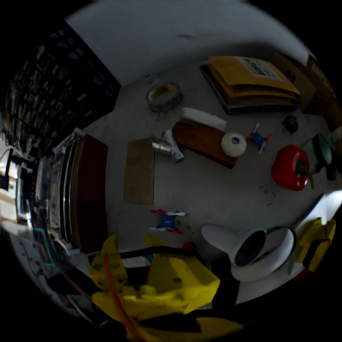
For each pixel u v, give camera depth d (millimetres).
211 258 151
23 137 251
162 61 330
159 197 215
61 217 180
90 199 205
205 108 242
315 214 71
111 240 85
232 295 84
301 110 159
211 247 159
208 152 188
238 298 84
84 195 192
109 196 251
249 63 149
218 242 120
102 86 291
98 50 208
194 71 301
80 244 141
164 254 69
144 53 282
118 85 390
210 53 286
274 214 137
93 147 242
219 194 184
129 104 333
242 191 173
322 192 80
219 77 206
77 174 190
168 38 227
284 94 139
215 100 241
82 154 206
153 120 276
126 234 211
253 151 184
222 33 178
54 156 215
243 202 166
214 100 242
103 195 248
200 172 206
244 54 248
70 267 244
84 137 220
